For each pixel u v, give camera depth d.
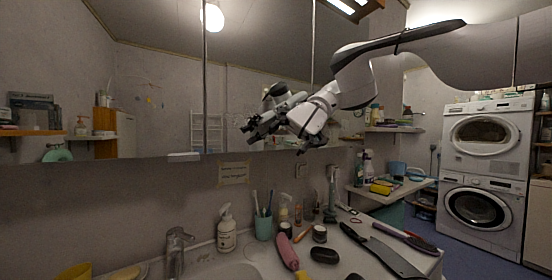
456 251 1.699
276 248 0.584
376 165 1.246
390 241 0.631
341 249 0.584
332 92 0.474
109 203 0.463
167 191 0.536
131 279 0.433
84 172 0.434
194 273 0.477
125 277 0.429
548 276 1.413
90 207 0.444
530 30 0.214
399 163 1.217
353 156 1.081
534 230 1.443
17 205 0.380
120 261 0.482
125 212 0.483
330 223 0.750
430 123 2.544
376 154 1.238
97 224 0.452
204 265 0.506
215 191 0.618
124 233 0.484
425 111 2.595
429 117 2.553
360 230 0.699
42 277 0.405
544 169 1.576
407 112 1.279
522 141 1.509
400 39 0.316
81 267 0.417
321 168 0.922
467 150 1.800
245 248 0.582
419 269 0.502
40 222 0.399
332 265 0.513
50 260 0.411
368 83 0.418
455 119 1.883
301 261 0.527
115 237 0.474
